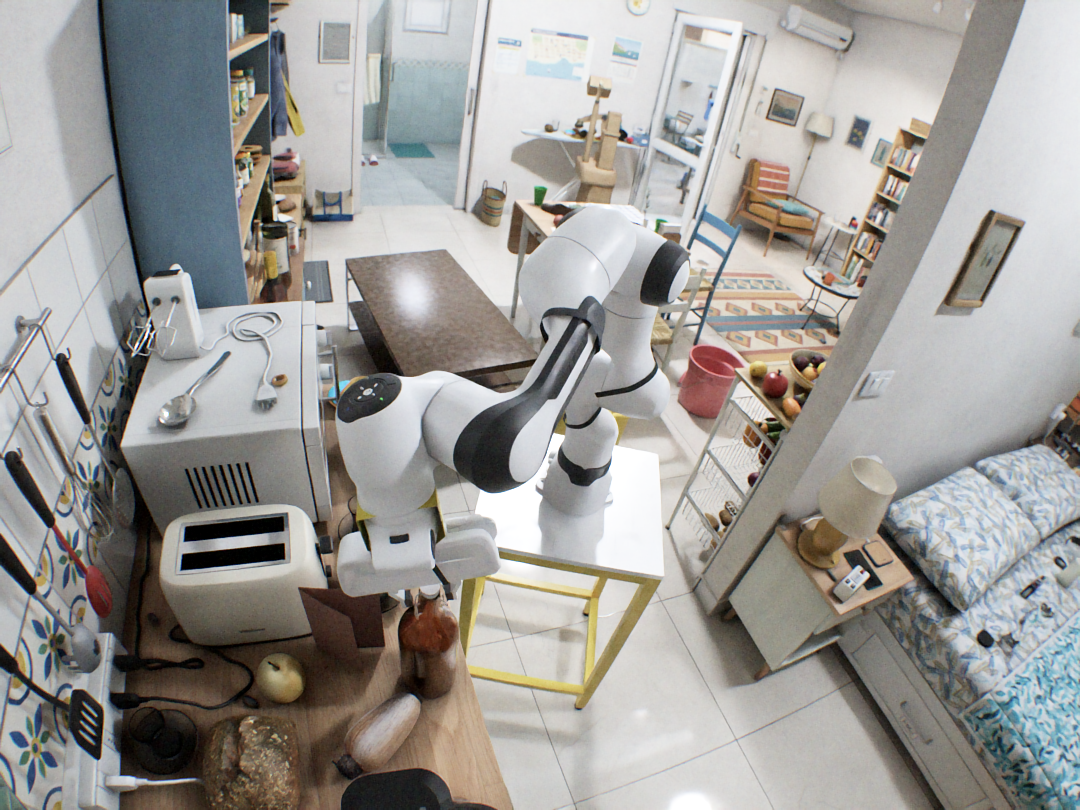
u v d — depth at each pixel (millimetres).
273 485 961
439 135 7036
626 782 1483
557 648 1832
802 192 5887
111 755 588
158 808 600
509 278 3989
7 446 530
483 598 1948
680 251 764
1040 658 1351
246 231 1247
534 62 4231
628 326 941
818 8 4484
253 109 1410
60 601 604
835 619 1499
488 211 4693
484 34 4018
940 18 3357
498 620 1886
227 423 879
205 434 850
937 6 2741
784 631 1650
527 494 1286
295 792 643
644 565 1172
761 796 1467
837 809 1428
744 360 3600
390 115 6637
